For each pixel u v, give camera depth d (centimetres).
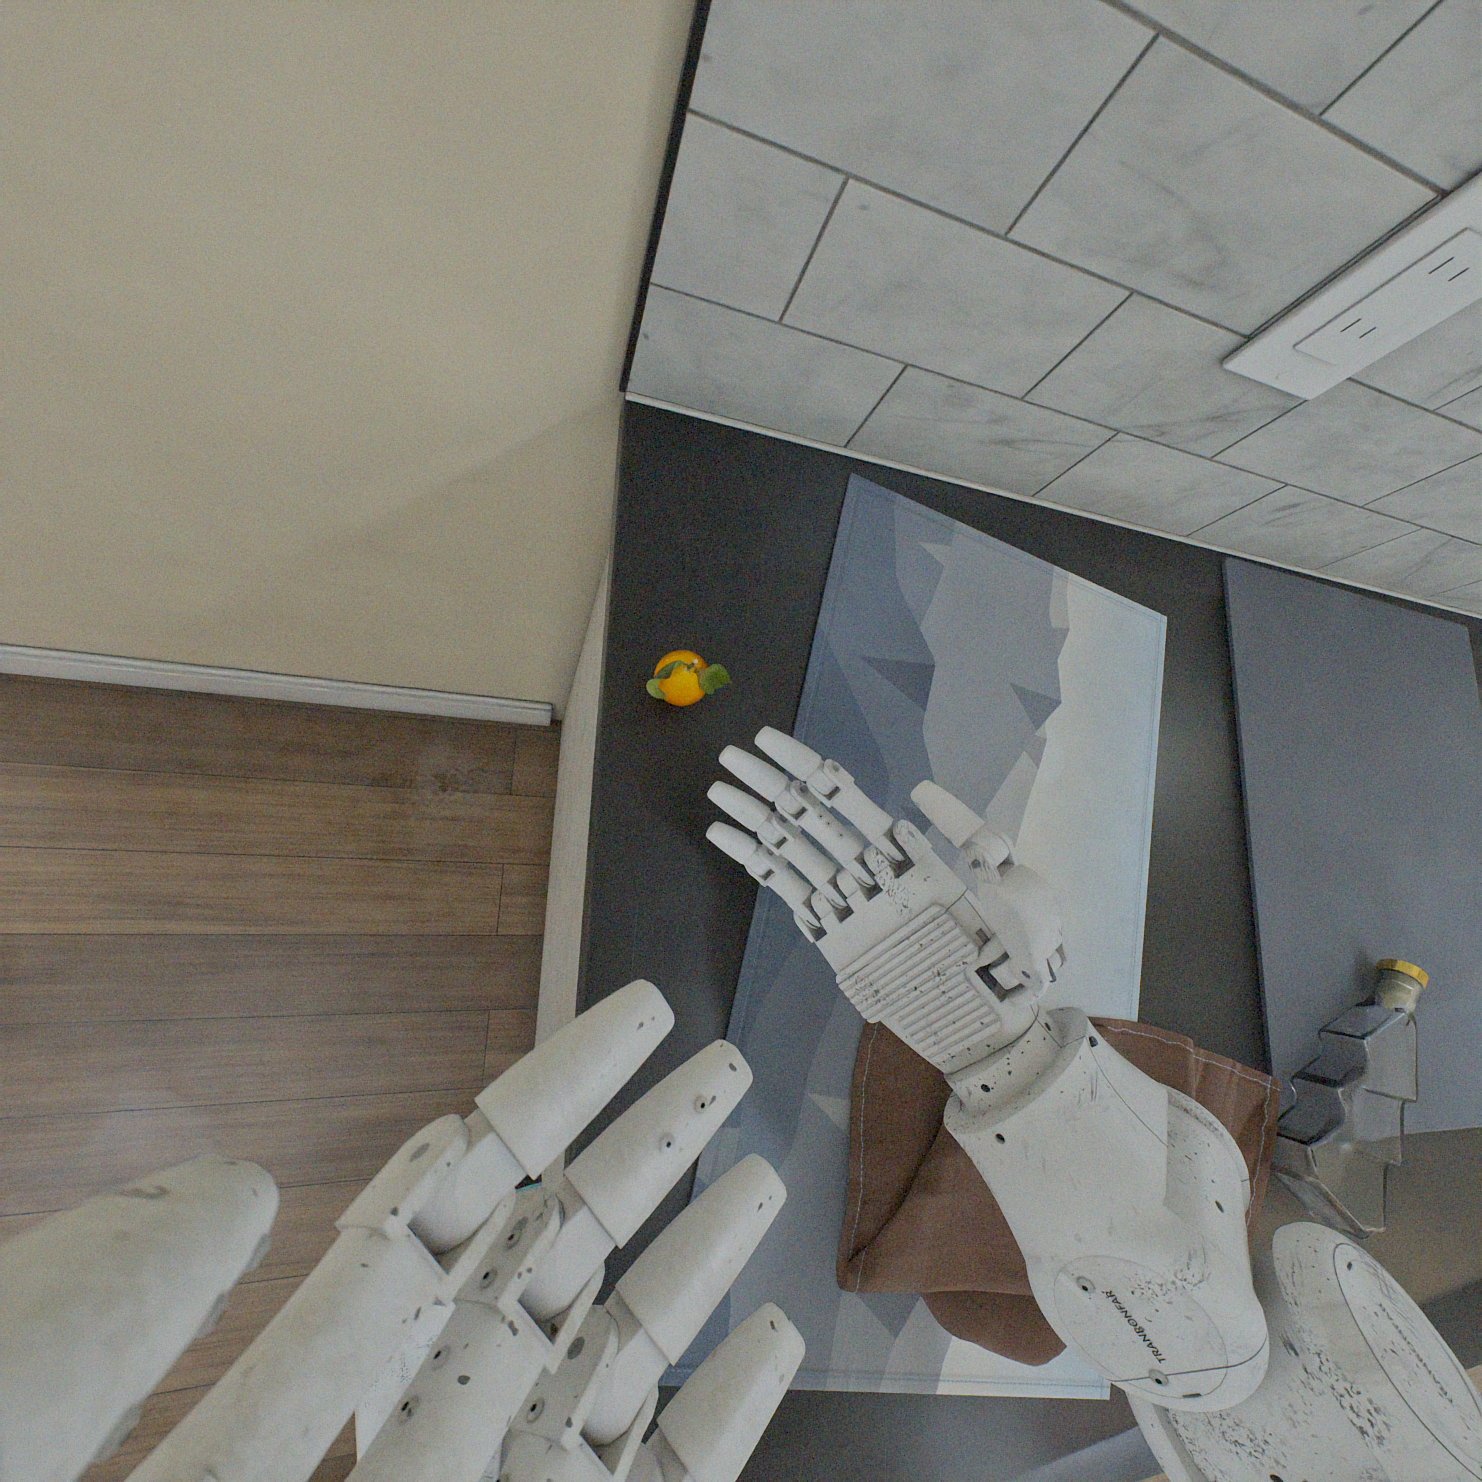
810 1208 34.8
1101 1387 38.5
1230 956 47.8
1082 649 47.8
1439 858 57.1
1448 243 28.2
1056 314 33.1
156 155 27.7
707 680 34.8
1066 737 45.9
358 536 58.8
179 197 29.4
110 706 103.5
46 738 100.2
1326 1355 22.4
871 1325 34.8
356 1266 7.6
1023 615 46.5
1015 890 23.9
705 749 37.4
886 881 29.7
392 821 113.6
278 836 107.8
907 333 34.5
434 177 28.2
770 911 36.8
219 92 25.3
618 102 25.3
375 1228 7.9
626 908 34.5
